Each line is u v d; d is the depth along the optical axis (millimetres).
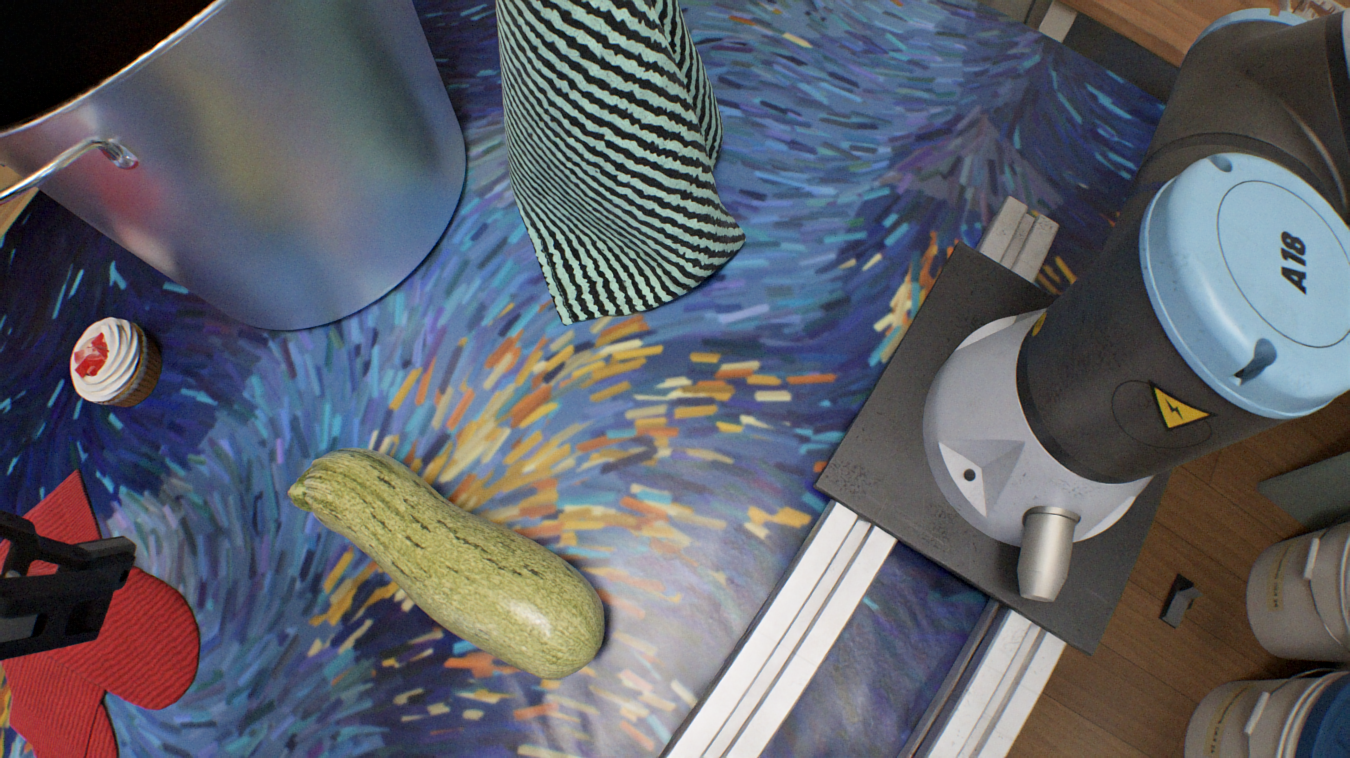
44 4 299
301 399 434
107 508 412
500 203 478
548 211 440
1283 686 908
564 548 397
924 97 499
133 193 269
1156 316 186
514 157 408
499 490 410
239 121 268
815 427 416
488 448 419
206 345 451
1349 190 193
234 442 425
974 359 328
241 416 432
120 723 361
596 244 441
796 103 499
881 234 459
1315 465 1050
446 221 461
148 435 429
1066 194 467
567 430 421
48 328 465
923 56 514
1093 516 297
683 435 417
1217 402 180
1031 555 294
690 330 440
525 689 371
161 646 376
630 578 390
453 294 455
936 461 348
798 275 450
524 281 456
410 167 393
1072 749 1081
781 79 508
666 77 320
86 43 339
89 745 351
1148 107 496
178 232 307
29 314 471
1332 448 1236
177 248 321
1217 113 214
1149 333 191
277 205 324
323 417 429
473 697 370
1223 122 210
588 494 407
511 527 402
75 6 320
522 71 316
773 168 479
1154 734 1076
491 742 361
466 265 462
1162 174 220
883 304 441
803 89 504
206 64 235
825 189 472
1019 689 323
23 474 422
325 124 310
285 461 420
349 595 390
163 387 442
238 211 311
